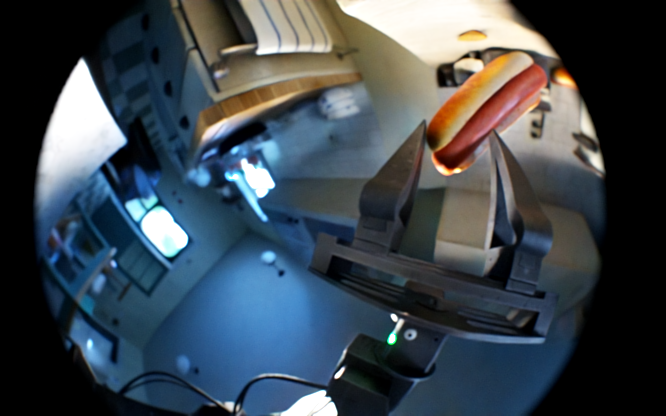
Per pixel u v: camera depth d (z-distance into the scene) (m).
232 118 0.270
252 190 2.445
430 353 0.055
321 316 1.725
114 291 1.489
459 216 0.486
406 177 0.078
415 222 0.886
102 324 1.022
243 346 1.648
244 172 2.004
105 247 0.892
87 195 0.725
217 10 0.126
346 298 1.798
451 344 0.934
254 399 1.043
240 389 1.154
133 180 0.691
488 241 0.073
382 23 0.063
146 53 0.227
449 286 0.057
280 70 0.295
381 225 0.080
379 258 0.078
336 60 0.412
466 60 0.126
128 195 0.674
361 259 0.083
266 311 2.011
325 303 1.843
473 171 0.489
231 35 0.184
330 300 1.852
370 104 0.598
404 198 0.078
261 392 1.113
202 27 0.132
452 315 0.059
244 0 0.108
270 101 0.306
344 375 0.061
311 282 2.159
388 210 0.074
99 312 1.049
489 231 0.073
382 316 1.471
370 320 1.489
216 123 0.237
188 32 0.123
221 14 0.139
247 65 0.239
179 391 1.043
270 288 2.316
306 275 2.284
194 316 2.294
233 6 0.121
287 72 0.309
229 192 2.554
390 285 0.105
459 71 0.155
